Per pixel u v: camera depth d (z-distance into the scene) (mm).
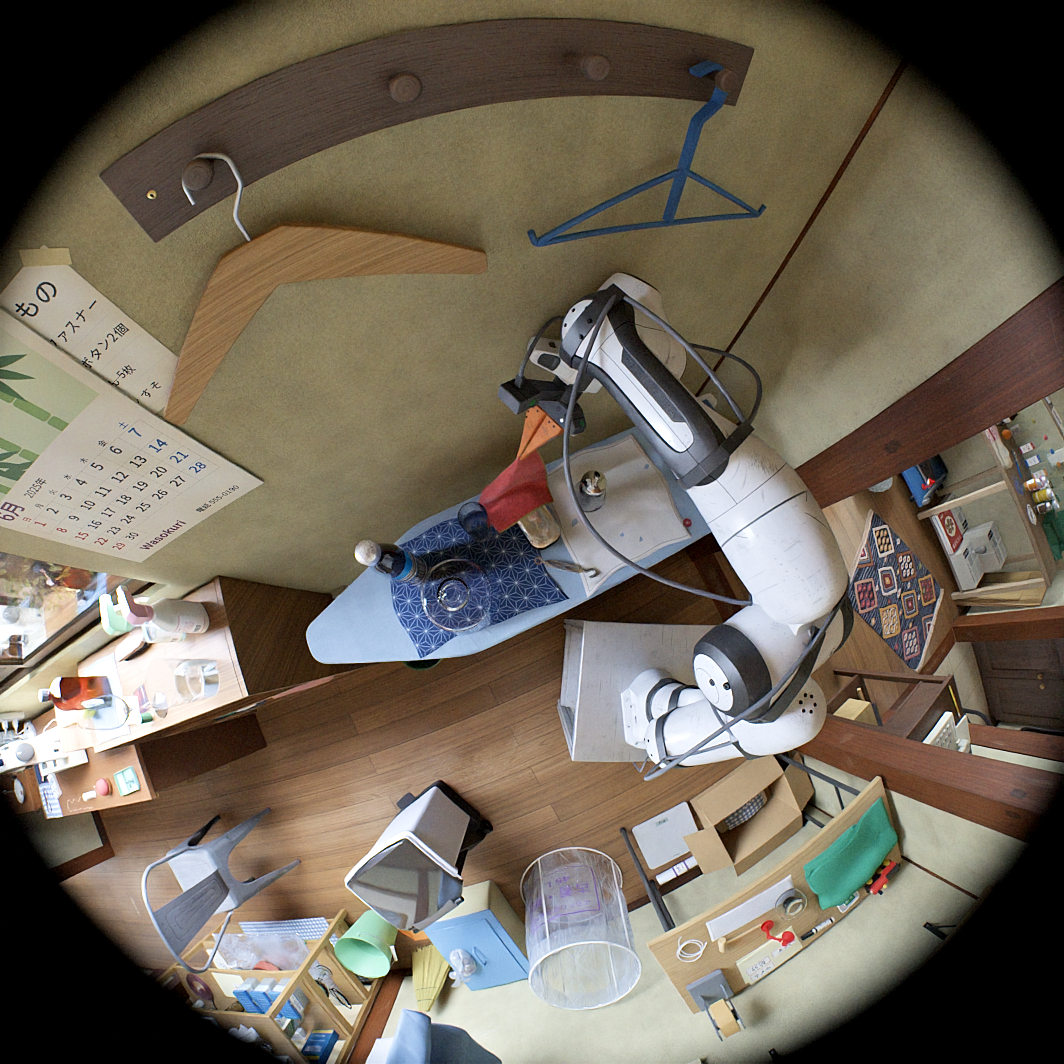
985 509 1348
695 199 362
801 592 260
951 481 1562
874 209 326
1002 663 1126
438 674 1456
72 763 565
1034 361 205
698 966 537
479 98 180
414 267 296
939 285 298
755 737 344
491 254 356
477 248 312
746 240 466
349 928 1012
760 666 288
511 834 1249
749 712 282
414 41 122
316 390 417
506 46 143
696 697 638
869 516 1637
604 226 371
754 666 289
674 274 503
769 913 579
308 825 1221
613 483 862
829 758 959
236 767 1281
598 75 157
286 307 292
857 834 605
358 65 124
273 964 755
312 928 964
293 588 996
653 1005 562
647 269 472
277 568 819
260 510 574
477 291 400
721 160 304
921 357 386
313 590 1101
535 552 816
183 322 233
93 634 545
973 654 1358
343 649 754
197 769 889
